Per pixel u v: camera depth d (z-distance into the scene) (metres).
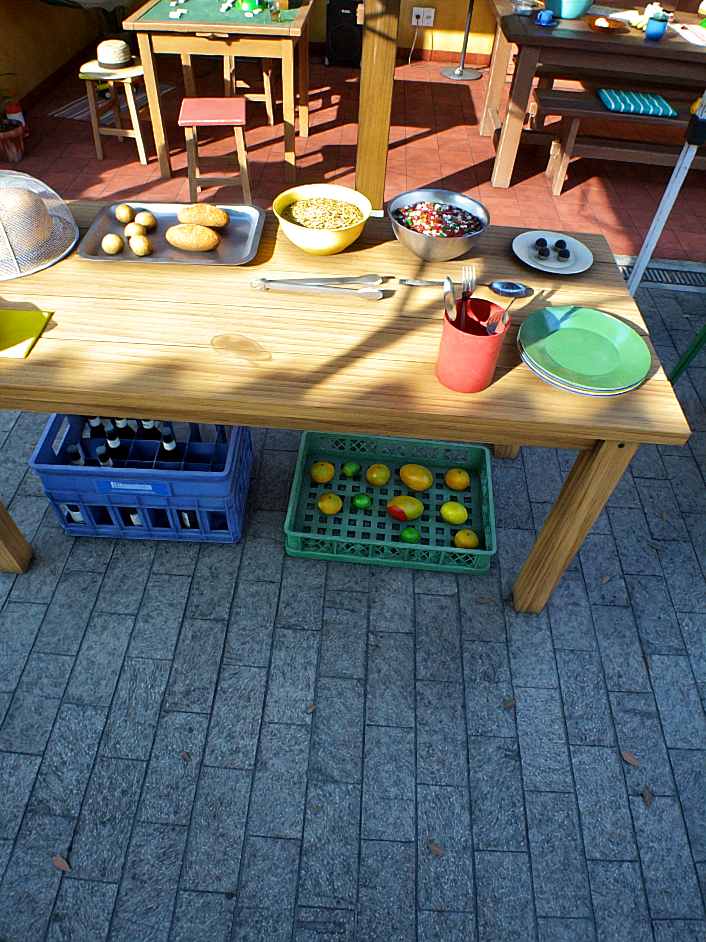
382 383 1.105
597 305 1.299
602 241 1.485
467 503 1.875
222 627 1.584
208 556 1.724
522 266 1.390
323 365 1.132
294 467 1.952
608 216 3.179
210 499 1.588
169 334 1.176
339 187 1.419
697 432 2.132
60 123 3.742
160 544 1.746
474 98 4.298
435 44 4.762
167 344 1.157
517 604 1.624
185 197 3.120
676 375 2.064
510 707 1.469
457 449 1.900
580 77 3.386
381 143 2.654
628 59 2.840
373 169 2.743
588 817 1.318
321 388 1.090
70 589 1.637
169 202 1.480
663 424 1.066
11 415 2.054
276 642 1.564
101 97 4.046
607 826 1.306
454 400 1.084
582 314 1.216
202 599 1.635
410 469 1.868
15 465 1.912
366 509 1.849
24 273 1.286
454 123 3.950
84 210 1.487
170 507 1.624
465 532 1.731
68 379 1.081
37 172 3.274
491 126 3.569
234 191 3.181
